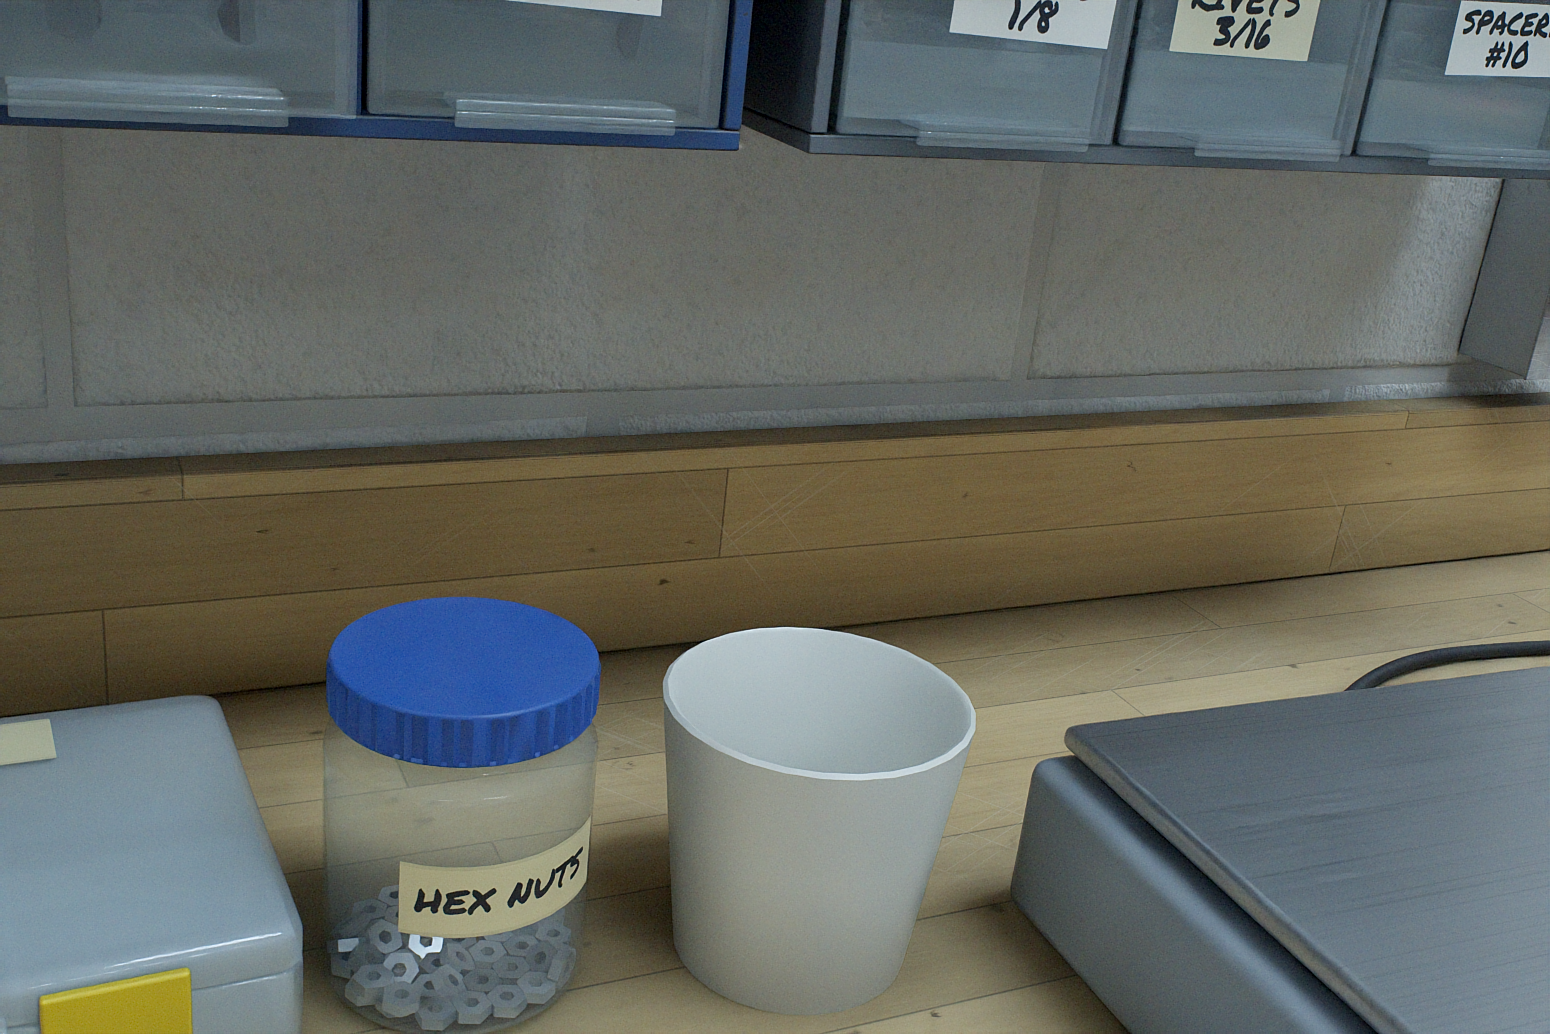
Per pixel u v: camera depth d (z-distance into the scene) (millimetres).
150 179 546
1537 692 555
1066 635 736
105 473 556
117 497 558
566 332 632
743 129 632
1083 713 665
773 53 494
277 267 575
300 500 587
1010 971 498
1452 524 868
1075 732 492
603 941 490
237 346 580
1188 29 515
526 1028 450
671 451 645
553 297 624
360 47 415
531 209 607
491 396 631
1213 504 785
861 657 510
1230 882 427
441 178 588
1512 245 817
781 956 458
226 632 594
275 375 590
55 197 538
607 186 617
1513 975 398
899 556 714
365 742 414
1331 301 801
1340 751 498
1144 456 754
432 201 590
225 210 560
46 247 542
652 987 473
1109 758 479
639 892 516
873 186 666
